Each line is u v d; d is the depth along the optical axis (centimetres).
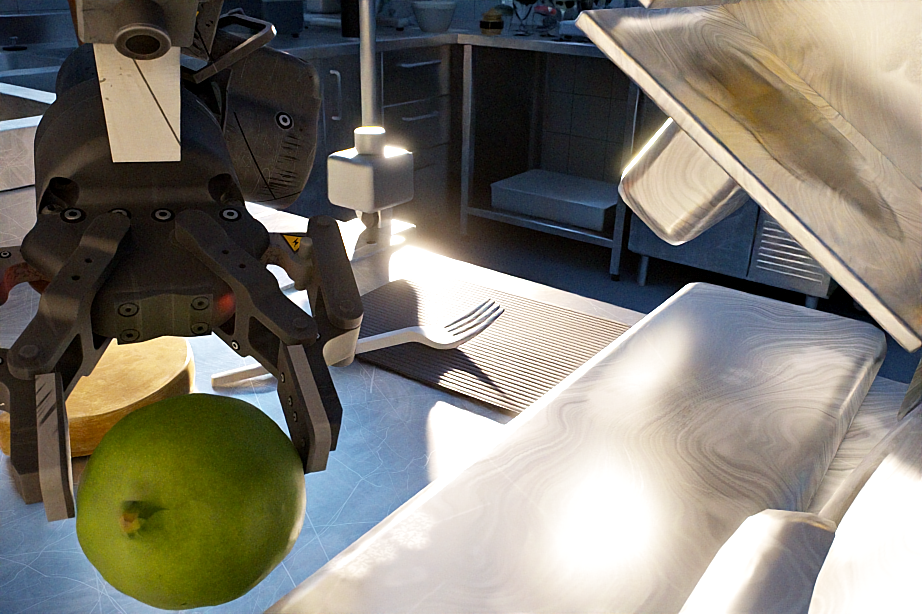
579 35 304.0
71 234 26.6
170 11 25.0
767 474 29.8
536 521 27.0
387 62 293.5
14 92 85.3
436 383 53.6
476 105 406.6
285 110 36.9
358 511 41.4
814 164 36.0
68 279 24.3
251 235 28.9
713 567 21.4
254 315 26.3
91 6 24.0
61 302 23.7
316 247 29.1
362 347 56.6
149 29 23.8
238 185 30.4
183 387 49.4
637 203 39.4
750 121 35.4
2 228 69.3
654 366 37.7
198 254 27.0
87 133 27.4
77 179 27.4
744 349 39.6
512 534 26.3
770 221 269.4
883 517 19.5
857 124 43.8
